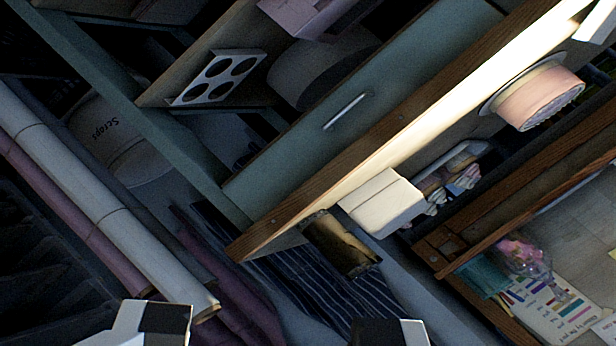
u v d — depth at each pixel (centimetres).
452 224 206.2
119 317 18.7
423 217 242.4
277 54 187.8
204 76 170.1
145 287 174.6
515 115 161.1
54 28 177.0
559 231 197.2
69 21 184.0
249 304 219.9
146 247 171.6
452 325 202.9
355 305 210.2
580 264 195.8
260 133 221.9
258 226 155.2
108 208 174.7
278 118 213.2
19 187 255.8
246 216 161.4
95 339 17.7
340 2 157.0
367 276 208.8
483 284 193.2
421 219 240.3
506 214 202.0
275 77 192.1
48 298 254.7
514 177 199.0
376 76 146.6
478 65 136.0
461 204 209.1
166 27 219.1
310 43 186.5
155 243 172.9
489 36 134.9
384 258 208.7
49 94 203.3
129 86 175.7
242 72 185.1
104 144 203.4
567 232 196.4
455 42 140.3
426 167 185.0
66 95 200.1
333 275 213.4
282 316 221.9
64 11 189.1
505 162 203.7
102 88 172.9
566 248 196.8
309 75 186.2
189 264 177.1
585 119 191.3
